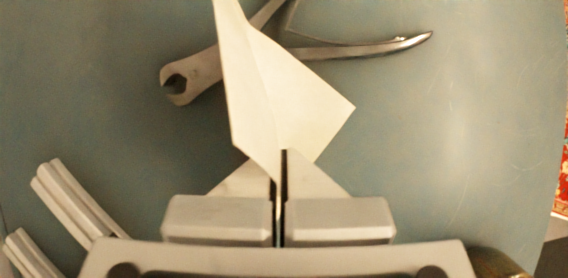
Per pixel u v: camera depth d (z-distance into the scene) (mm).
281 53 238
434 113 263
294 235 63
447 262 50
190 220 65
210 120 269
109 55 259
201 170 277
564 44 243
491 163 270
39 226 296
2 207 294
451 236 285
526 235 284
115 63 261
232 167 276
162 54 259
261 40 234
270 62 239
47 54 259
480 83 256
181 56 259
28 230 298
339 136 269
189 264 51
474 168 271
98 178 281
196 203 69
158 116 269
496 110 260
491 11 243
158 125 270
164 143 273
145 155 276
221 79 243
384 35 252
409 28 250
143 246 54
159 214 286
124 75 263
